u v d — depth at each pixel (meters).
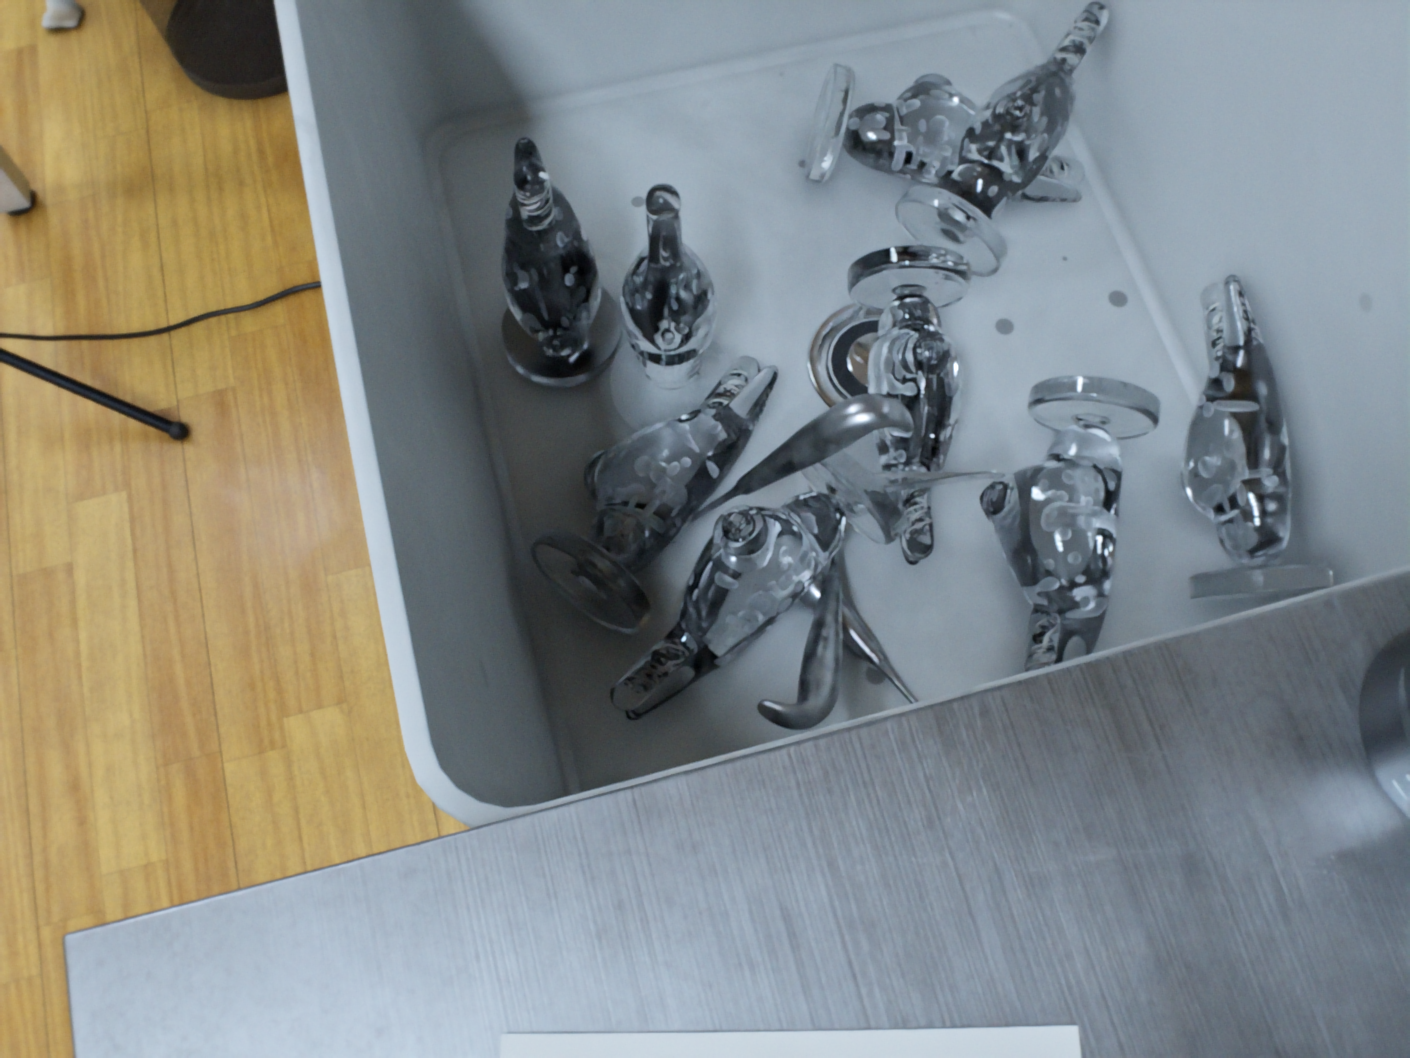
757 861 0.335
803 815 0.339
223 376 1.404
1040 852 0.336
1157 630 0.724
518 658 0.641
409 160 0.753
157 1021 0.318
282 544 1.329
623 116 0.860
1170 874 0.333
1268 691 0.352
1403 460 0.614
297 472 1.360
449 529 0.535
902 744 0.346
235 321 1.431
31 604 1.302
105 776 1.235
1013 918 0.329
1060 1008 0.321
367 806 1.227
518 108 0.857
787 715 0.637
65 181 1.504
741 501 0.753
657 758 0.695
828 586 0.699
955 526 0.748
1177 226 0.764
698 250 0.819
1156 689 0.353
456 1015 0.320
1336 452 0.664
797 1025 0.319
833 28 0.871
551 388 0.781
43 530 1.333
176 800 1.227
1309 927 0.328
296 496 1.350
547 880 0.332
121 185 1.502
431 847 0.335
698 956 0.325
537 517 0.749
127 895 1.193
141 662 1.280
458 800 0.380
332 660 1.282
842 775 0.343
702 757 0.696
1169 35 0.725
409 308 0.591
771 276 0.812
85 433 1.377
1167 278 0.788
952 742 0.347
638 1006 0.321
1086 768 0.344
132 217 1.484
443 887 0.332
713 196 0.835
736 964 0.325
